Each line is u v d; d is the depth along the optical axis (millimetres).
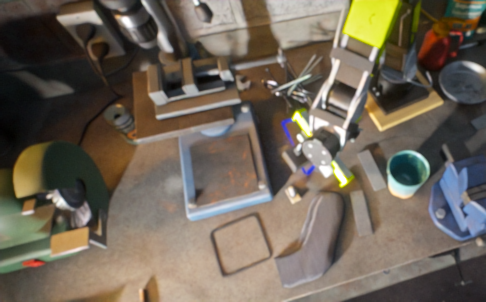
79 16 734
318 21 972
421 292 1557
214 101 595
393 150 884
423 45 970
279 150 872
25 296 700
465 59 1035
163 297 708
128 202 797
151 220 780
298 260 737
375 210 809
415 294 1552
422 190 836
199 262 742
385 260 757
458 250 1466
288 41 1000
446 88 963
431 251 769
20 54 807
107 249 747
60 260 734
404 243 776
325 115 595
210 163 810
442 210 786
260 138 887
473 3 954
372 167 854
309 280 723
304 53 1024
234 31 919
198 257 746
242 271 734
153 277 725
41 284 711
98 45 789
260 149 837
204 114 597
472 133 916
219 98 599
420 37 1071
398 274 1413
